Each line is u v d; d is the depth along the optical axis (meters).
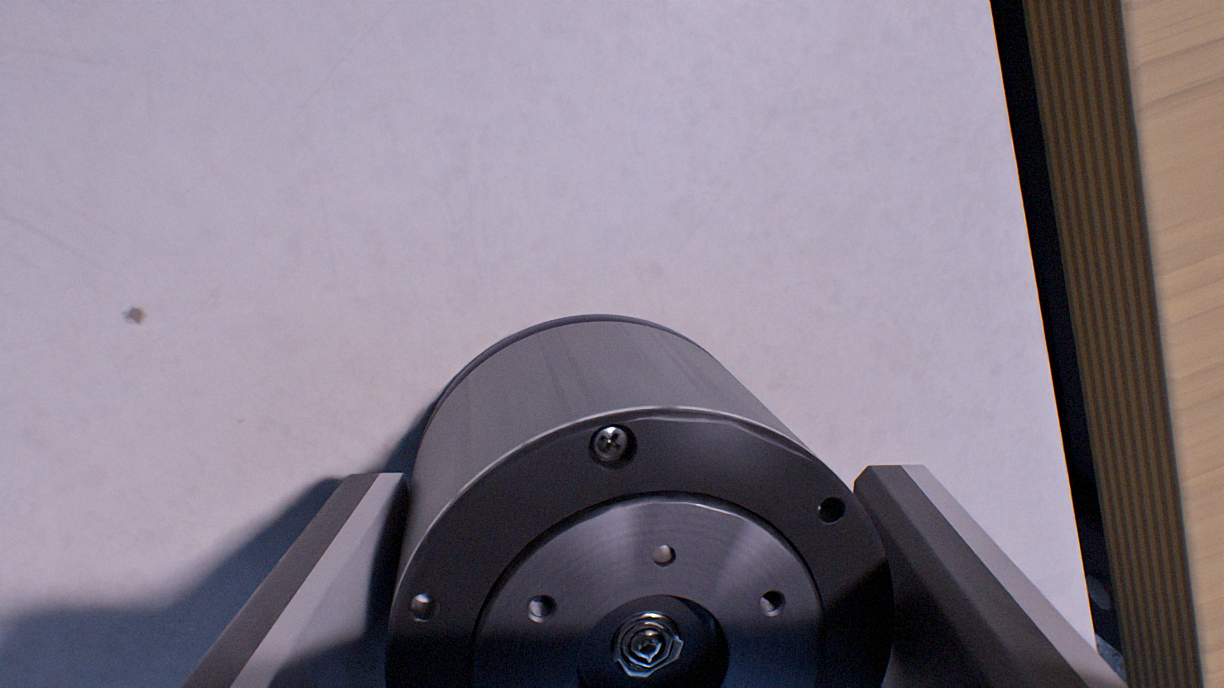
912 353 0.137
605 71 0.118
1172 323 0.143
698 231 0.126
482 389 0.109
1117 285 0.150
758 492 0.087
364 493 0.105
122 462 0.122
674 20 0.118
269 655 0.072
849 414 0.138
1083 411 0.212
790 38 0.121
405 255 0.121
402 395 0.126
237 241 0.117
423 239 0.121
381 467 0.128
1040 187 0.198
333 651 0.084
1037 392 0.143
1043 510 0.149
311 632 0.078
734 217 0.127
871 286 0.133
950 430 0.142
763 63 0.122
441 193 0.119
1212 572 0.159
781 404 0.136
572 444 0.083
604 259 0.125
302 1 0.110
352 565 0.090
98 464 0.122
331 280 0.120
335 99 0.114
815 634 0.092
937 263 0.134
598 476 0.084
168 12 0.108
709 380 0.100
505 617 0.085
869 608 0.093
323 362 0.123
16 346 0.116
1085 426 0.213
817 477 0.088
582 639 0.087
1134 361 0.153
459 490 0.085
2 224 0.112
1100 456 0.173
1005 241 0.135
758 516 0.089
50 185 0.111
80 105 0.110
